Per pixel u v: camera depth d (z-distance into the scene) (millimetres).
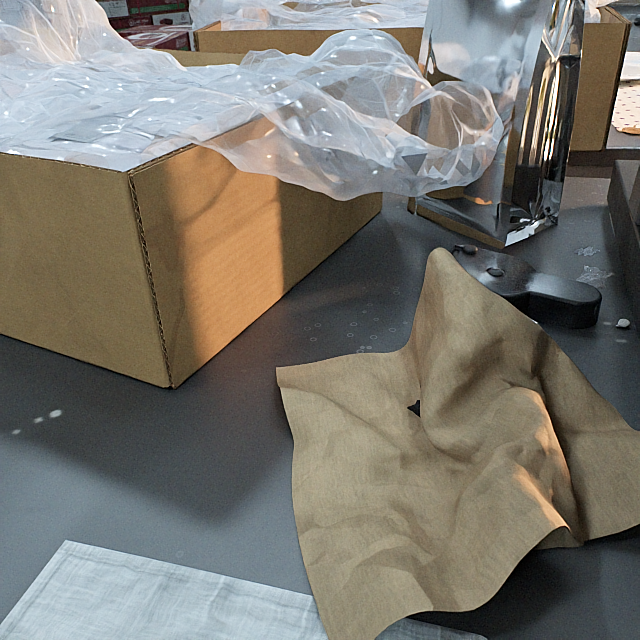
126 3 5948
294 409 422
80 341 487
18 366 501
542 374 426
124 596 322
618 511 343
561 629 299
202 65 764
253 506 369
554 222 690
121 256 416
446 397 390
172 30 4964
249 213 496
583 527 344
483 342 390
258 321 544
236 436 421
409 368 470
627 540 340
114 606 317
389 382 461
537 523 291
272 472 392
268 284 548
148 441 420
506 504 305
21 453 416
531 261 620
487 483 321
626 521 337
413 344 471
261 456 404
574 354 486
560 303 509
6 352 519
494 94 589
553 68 580
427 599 284
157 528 359
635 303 515
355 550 327
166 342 442
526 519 294
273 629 303
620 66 838
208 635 302
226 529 356
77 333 484
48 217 432
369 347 504
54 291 471
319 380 458
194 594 321
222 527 357
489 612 308
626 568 326
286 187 537
